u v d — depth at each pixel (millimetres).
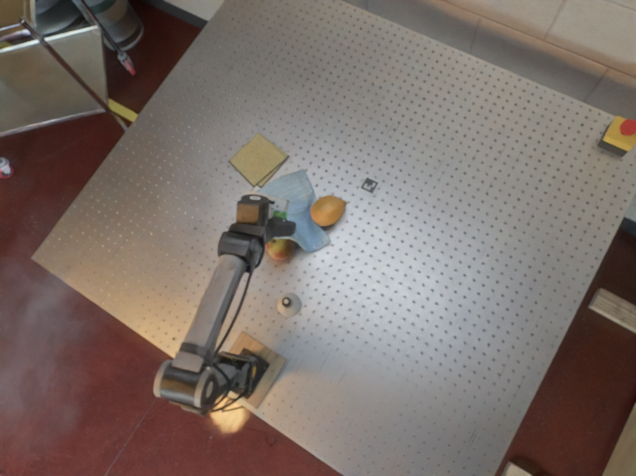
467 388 1116
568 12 1289
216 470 1958
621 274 1991
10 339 2214
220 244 893
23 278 2291
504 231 1207
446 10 1520
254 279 1245
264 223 931
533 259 1192
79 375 2131
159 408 2052
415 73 1358
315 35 1431
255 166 1329
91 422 2068
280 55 1425
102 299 1277
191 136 1386
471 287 1178
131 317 1255
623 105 1461
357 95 1359
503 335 1139
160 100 1429
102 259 1309
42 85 2207
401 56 1378
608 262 2010
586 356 1920
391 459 1093
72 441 2055
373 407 1128
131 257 1301
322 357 1172
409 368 1143
